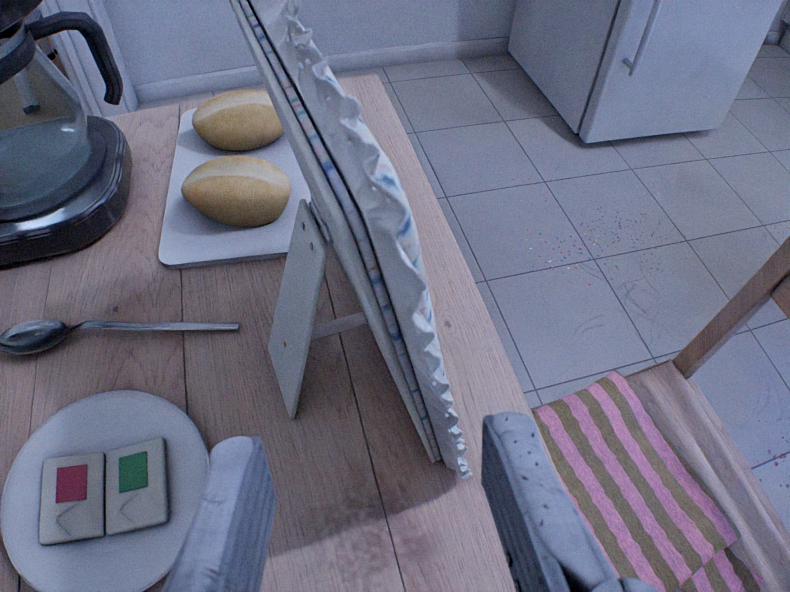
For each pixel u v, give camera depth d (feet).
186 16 5.556
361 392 1.254
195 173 1.518
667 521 1.950
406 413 1.223
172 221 1.556
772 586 1.796
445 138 5.778
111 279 1.449
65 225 1.414
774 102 6.582
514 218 5.054
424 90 6.348
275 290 1.430
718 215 5.154
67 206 1.449
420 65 6.706
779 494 3.444
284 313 1.129
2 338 1.301
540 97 6.319
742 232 5.018
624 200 5.242
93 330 1.347
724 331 2.127
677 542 1.885
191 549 0.345
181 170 1.694
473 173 5.434
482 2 6.284
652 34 4.582
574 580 0.306
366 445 1.178
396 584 1.004
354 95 1.985
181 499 1.057
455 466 1.051
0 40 5.327
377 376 1.280
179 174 1.682
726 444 2.166
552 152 5.672
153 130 1.859
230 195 1.427
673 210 5.176
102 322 1.308
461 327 1.365
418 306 0.467
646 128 5.576
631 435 2.169
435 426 0.886
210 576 0.322
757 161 5.738
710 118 5.671
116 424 1.157
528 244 4.856
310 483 1.124
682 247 4.872
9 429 1.175
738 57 5.007
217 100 1.698
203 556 0.336
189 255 1.476
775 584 1.799
